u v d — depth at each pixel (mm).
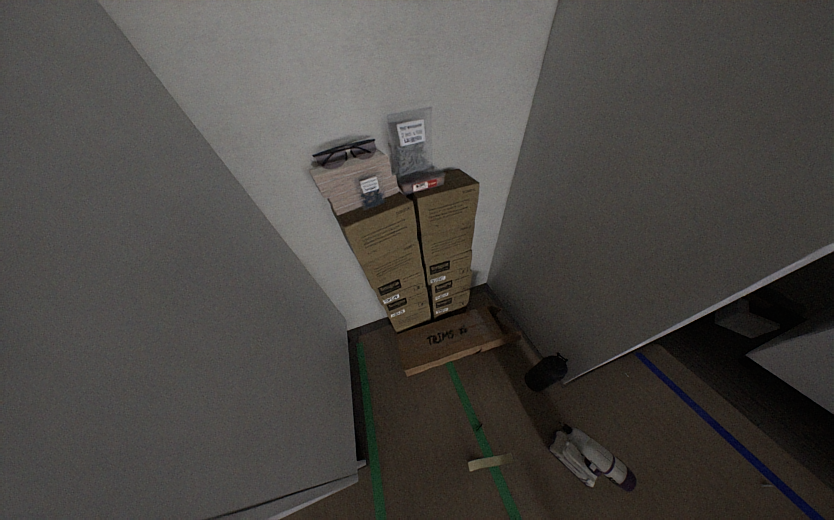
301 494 399
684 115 355
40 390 163
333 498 703
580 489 667
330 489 494
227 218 434
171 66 367
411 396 898
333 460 547
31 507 146
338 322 942
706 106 331
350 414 752
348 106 486
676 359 903
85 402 183
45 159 204
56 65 235
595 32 434
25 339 164
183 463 237
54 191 204
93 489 173
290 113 461
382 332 1128
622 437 745
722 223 351
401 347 938
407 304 859
